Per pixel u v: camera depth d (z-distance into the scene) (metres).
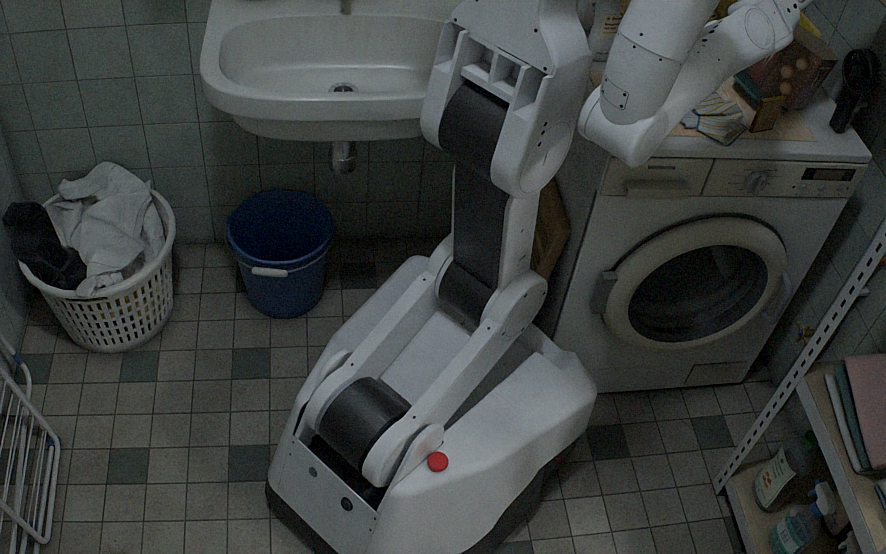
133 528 1.767
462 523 1.635
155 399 2.006
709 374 2.137
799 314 2.094
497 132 1.200
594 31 1.638
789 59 1.557
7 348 1.862
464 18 1.165
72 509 1.775
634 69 0.951
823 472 1.930
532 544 1.852
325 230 2.187
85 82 1.902
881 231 1.320
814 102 1.689
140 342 2.093
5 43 1.775
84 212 2.013
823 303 1.979
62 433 1.906
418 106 1.562
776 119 1.569
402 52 1.814
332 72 1.805
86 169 2.106
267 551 1.773
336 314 2.252
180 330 2.160
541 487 1.956
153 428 1.950
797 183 1.616
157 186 2.190
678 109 1.055
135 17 1.793
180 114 2.023
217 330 2.173
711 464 2.039
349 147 1.863
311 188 2.276
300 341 2.179
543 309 2.008
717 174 1.570
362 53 1.807
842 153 1.571
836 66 1.860
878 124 1.717
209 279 2.290
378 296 1.813
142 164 2.124
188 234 2.343
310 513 1.690
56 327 2.118
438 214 2.418
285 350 2.154
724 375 2.153
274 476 1.736
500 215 1.361
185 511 1.815
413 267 1.881
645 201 1.611
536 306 1.620
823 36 1.902
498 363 1.820
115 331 1.998
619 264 1.760
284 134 1.606
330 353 1.696
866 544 1.359
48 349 2.067
